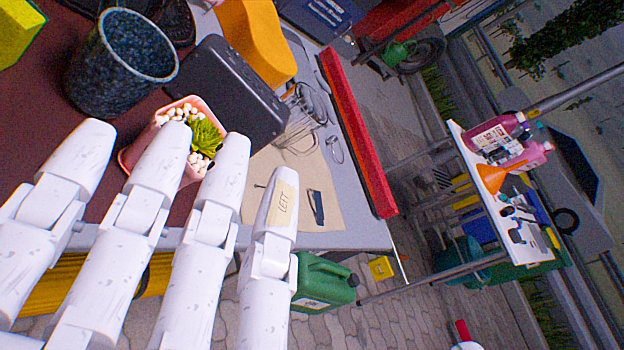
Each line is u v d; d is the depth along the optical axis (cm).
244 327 10.2
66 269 82.1
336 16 268.0
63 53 44.0
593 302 337.5
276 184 13.8
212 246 11.3
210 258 10.9
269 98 54.6
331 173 80.0
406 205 283.7
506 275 338.0
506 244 144.9
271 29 73.0
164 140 12.7
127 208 10.8
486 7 405.8
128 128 46.2
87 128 11.5
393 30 357.1
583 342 335.2
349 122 92.1
